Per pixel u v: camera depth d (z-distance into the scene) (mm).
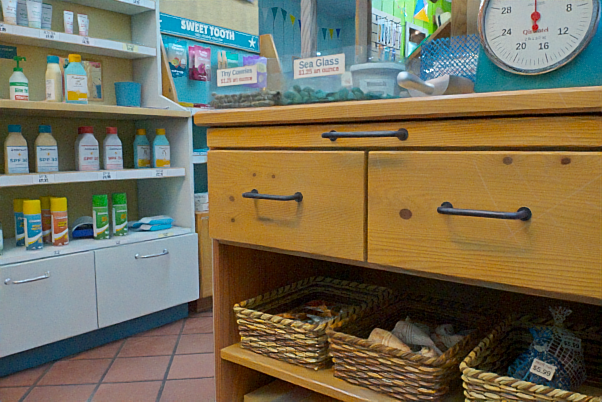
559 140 607
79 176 1829
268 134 883
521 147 651
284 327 951
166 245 2088
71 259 1775
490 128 655
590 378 884
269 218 895
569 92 586
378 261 769
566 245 611
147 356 1848
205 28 2665
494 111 639
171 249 2109
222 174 958
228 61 2720
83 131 1894
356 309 1007
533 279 637
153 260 2043
